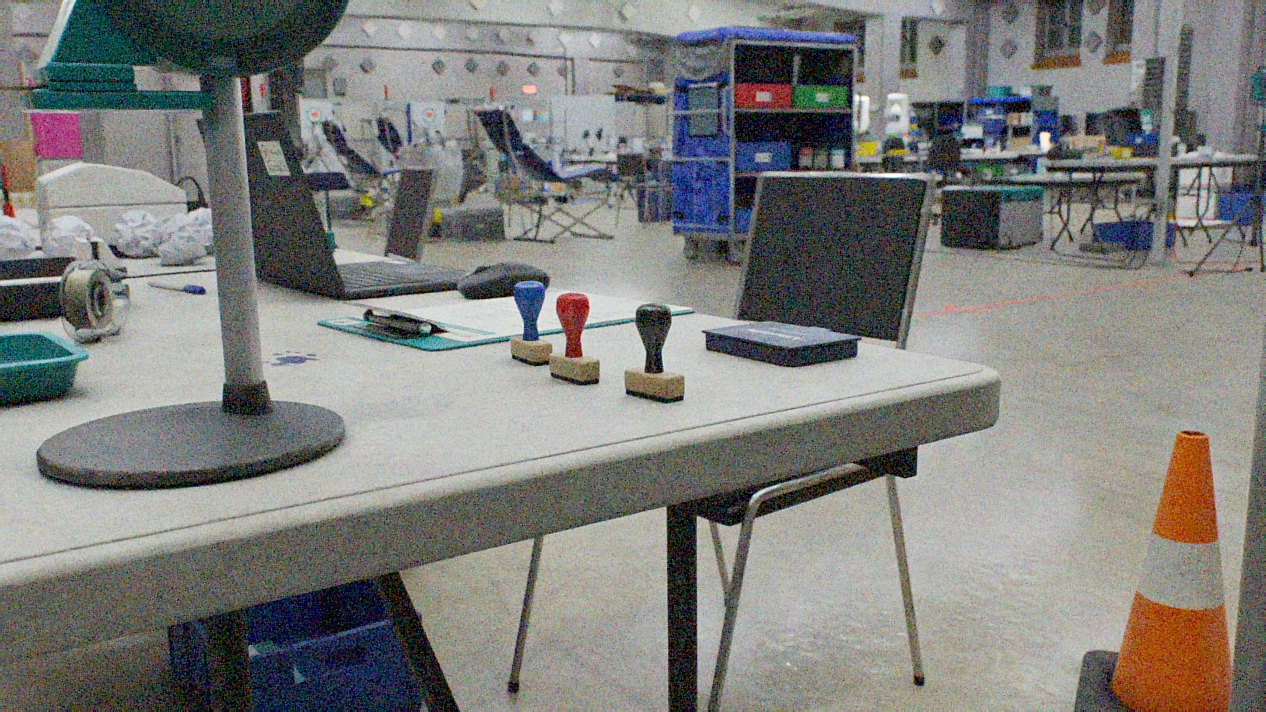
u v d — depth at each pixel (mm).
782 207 2040
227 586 530
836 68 9205
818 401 758
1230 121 18452
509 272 1302
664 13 24856
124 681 1977
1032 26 21914
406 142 19744
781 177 2051
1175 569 1729
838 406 755
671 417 720
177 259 1731
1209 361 4634
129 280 1548
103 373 894
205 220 1879
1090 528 2673
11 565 483
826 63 9305
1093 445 3395
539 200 11072
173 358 955
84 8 576
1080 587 2323
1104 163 8657
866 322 1872
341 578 563
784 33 8584
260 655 1685
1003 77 22593
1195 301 6328
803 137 9599
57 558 491
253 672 1685
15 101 8467
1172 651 1733
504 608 2264
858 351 936
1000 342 5146
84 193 1869
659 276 7952
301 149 1725
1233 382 4232
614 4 24088
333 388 824
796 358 872
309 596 2139
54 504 561
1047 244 9894
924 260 8733
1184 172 11938
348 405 768
